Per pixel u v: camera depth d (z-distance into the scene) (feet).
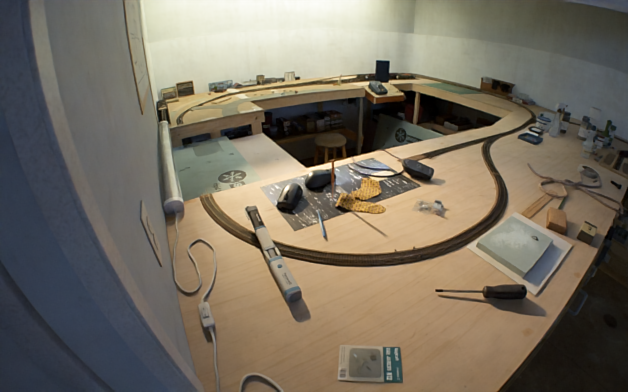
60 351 0.678
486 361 1.415
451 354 1.487
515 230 2.360
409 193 3.096
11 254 0.530
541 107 8.007
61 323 0.691
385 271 2.111
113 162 1.110
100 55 1.106
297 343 1.599
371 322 1.725
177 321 1.524
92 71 0.943
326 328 1.693
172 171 3.320
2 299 0.509
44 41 0.437
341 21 10.117
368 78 10.059
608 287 5.513
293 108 10.912
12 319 0.543
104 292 0.722
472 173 3.537
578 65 6.512
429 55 11.653
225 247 2.345
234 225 2.586
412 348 1.547
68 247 0.611
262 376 1.390
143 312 0.852
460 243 2.335
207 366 1.433
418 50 12.054
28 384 0.676
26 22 0.351
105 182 0.920
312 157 12.421
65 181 0.550
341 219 2.693
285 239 2.445
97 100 0.986
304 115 10.215
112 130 1.200
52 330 0.677
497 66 9.085
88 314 0.738
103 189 0.876
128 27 2.253
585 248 2.176
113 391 0.914
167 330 1.186
